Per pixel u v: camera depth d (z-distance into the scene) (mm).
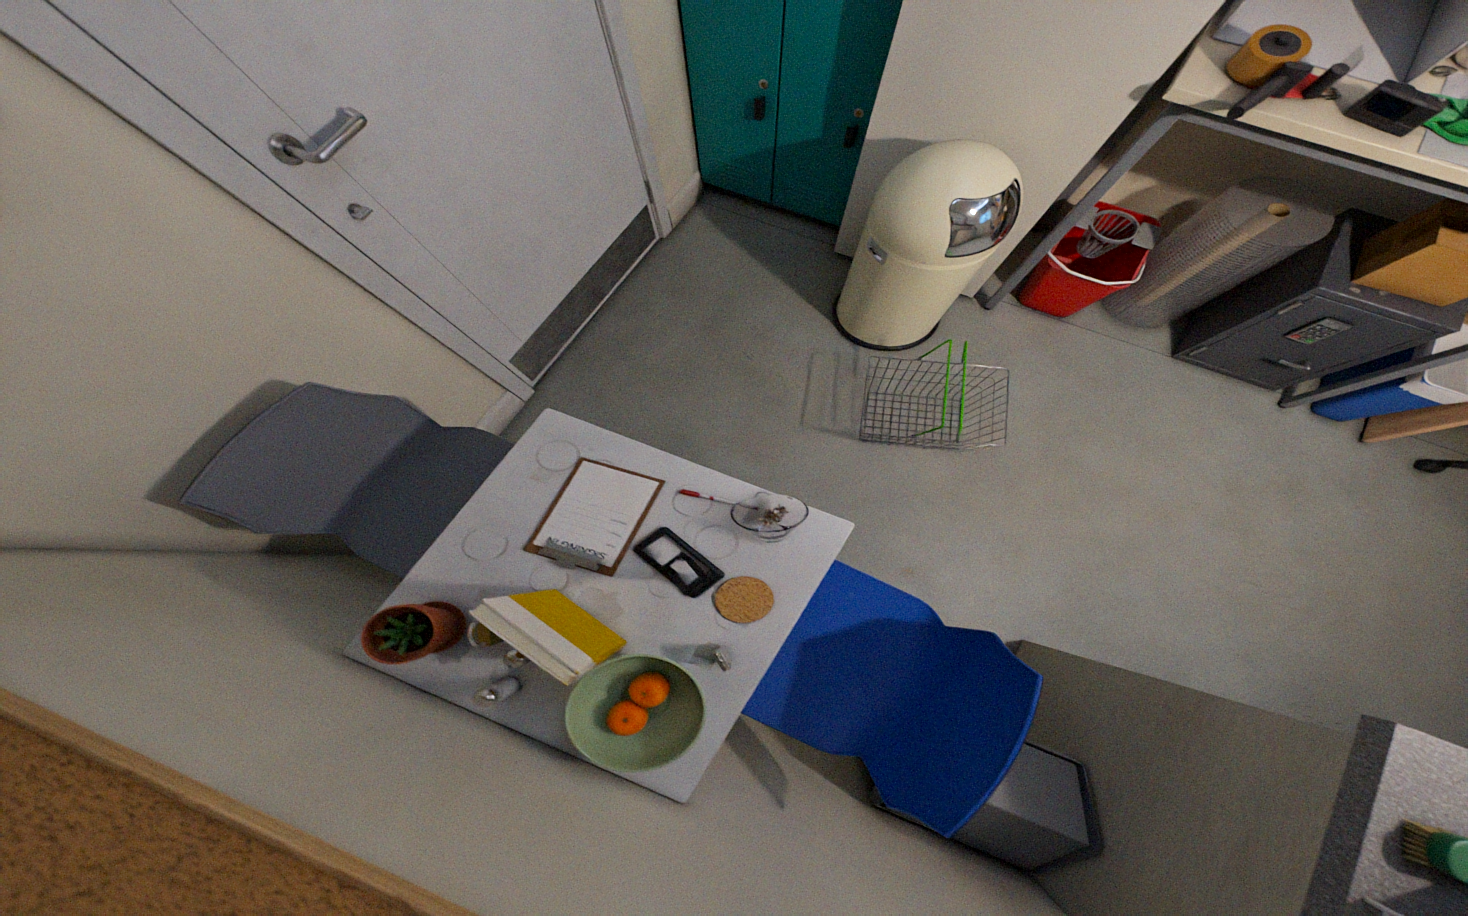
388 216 982
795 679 1098
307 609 958
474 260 1222
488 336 1414
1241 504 1678
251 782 510
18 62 543
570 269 1560
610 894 547
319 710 668
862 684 1100
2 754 428
